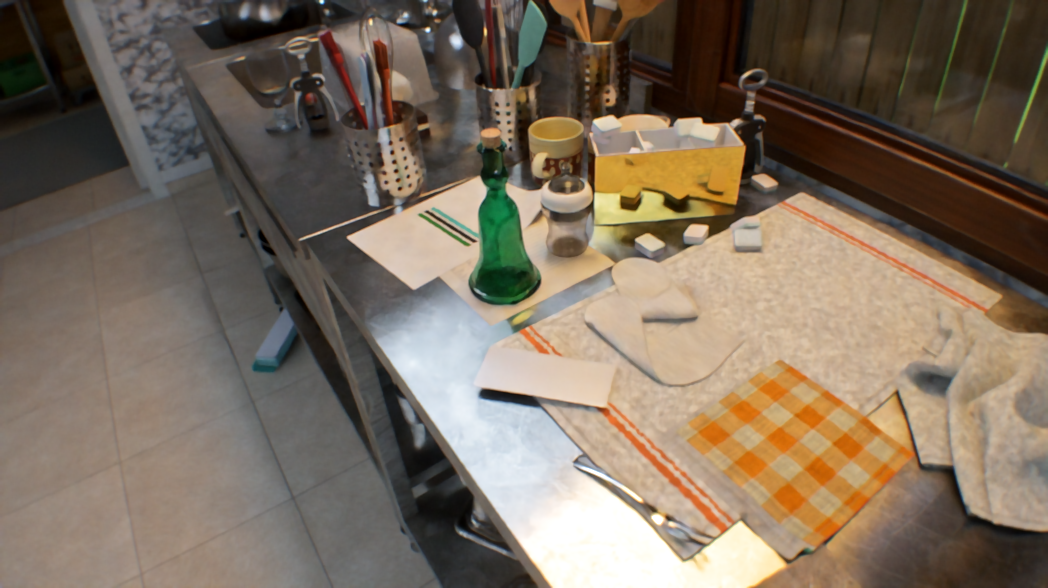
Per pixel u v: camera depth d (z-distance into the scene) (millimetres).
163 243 2691
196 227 2778
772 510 556
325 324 1213
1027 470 532
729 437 620
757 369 694
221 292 2381
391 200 1023
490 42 1078
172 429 1850
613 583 519
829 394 656
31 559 1504
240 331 2193
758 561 524
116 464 1750
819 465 588
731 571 519
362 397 1143
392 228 971
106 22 2509
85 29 2527
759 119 963
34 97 4445
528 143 1112
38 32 4200
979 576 492
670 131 938
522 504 583
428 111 1335
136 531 1573
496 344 749
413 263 895
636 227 938
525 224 953
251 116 1383
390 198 1020
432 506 1429
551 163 1007
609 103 1138
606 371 694
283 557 1509
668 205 933
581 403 660
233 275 2465
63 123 4007
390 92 972
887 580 500
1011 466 535
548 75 1465
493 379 694
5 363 2121
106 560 1506
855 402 648
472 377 714
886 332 727
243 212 1984
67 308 2361
